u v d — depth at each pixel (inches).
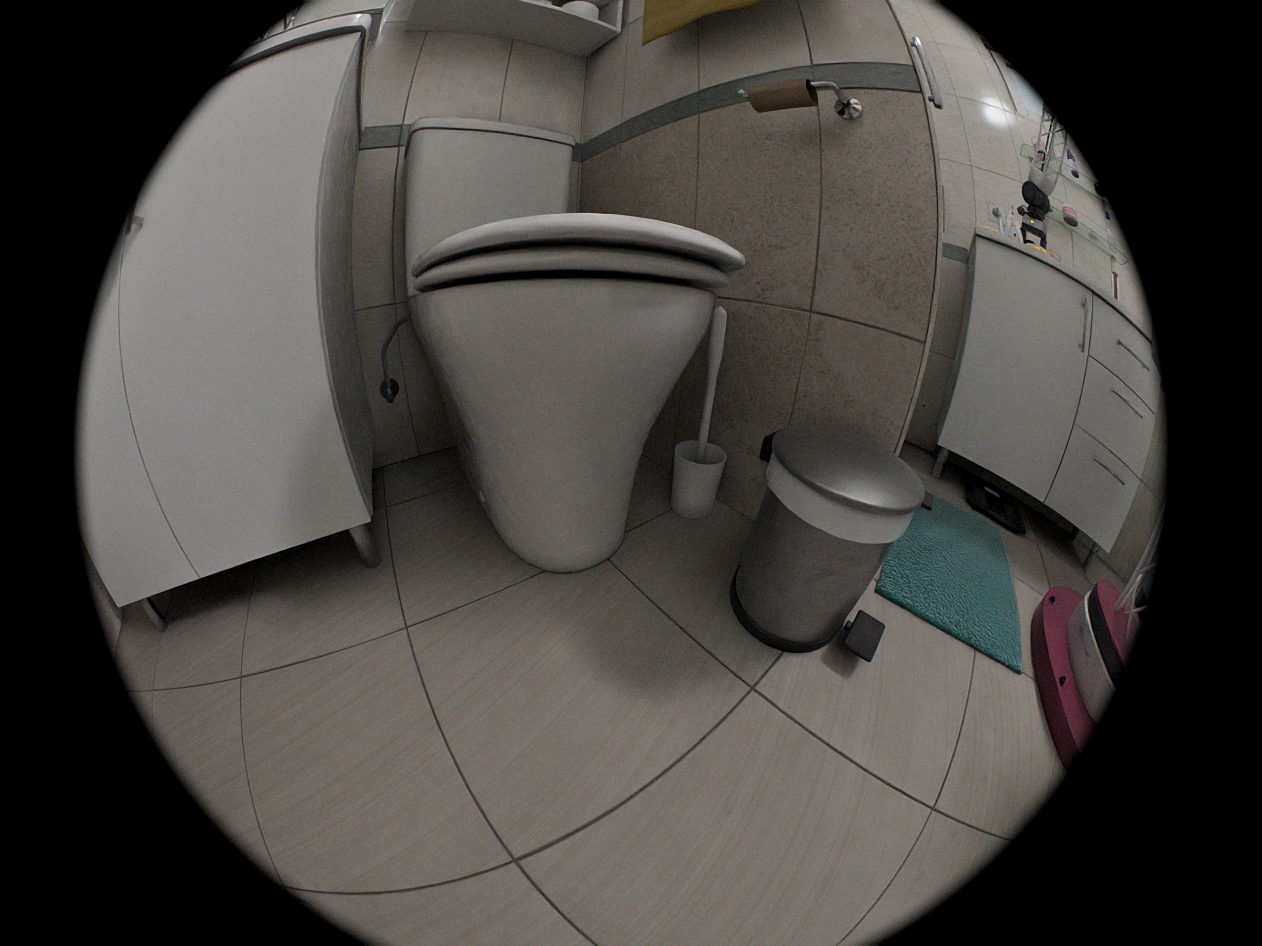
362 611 14.26
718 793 8.18
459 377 12.72
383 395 26.30
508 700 11.77
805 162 12.94
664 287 9.75
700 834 6.59
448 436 32.66
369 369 24.66
